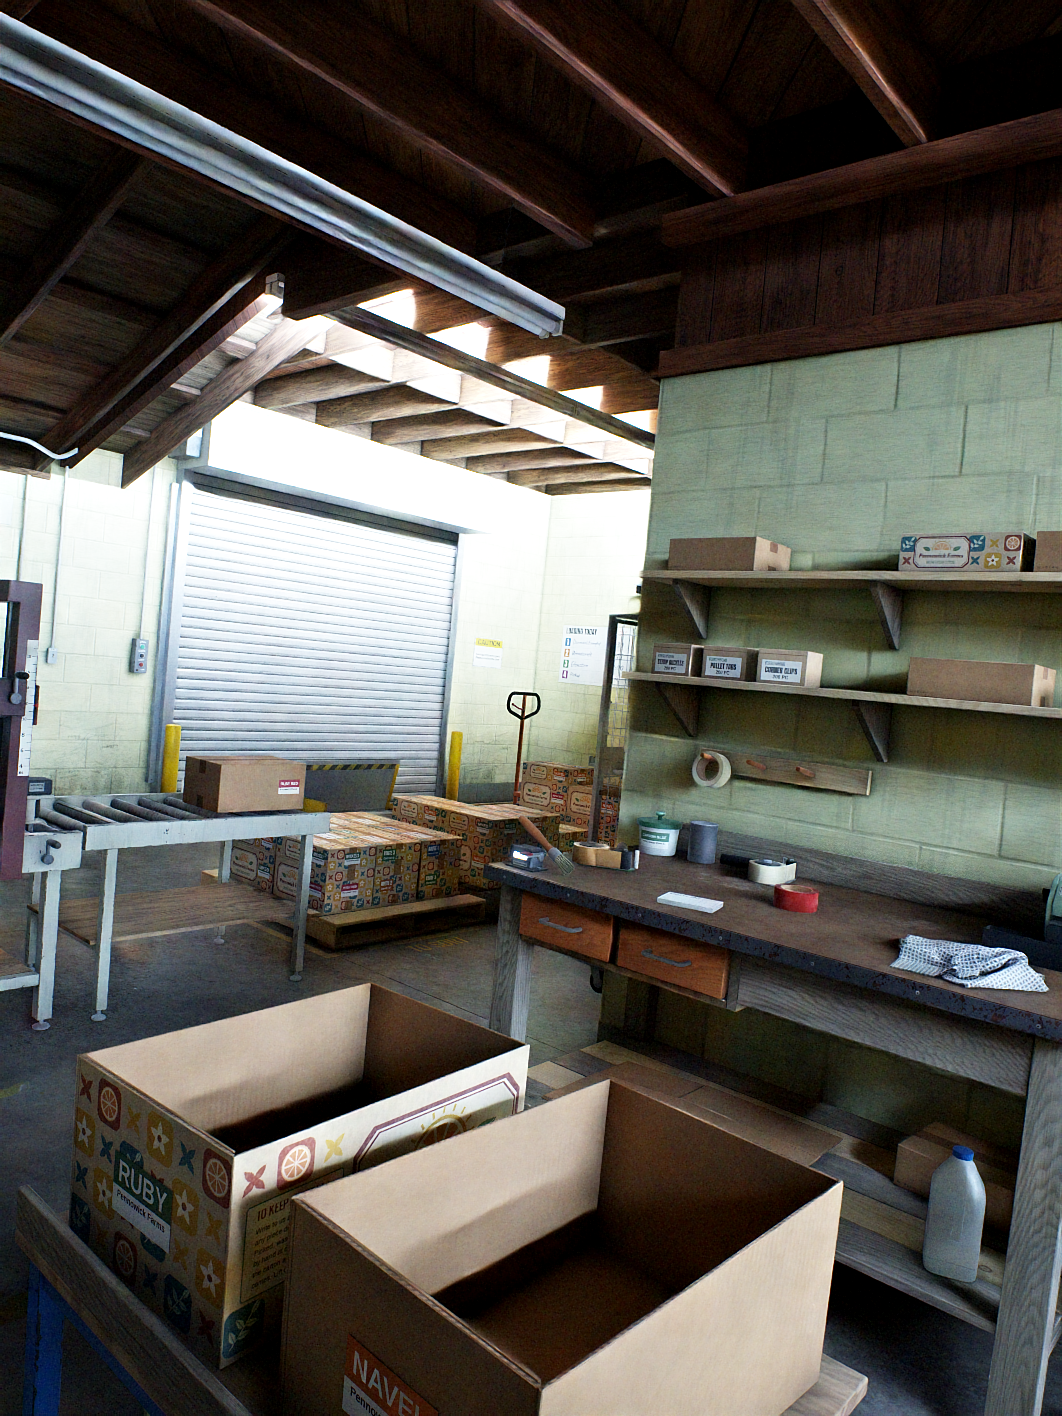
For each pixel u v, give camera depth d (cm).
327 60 263.1
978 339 263.2
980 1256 203.6
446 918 529.4
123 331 556.2
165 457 721.5
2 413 619.6
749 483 308.1
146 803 411.3
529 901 258.5
